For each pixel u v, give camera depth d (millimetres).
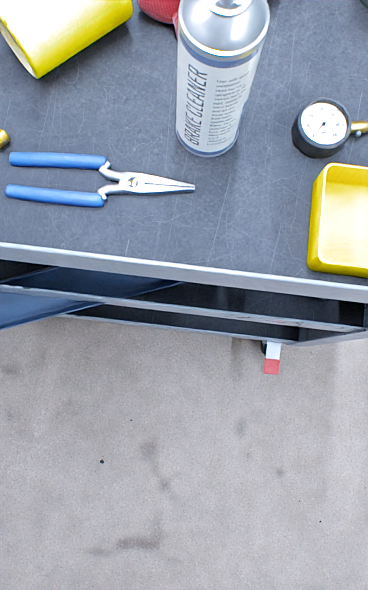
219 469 1210
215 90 364
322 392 1249
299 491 1211
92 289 731
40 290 675
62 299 736
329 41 503
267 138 484
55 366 1229
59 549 1167
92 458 1200
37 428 1205
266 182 478
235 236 468
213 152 471
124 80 487
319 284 406
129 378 1232
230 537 1188
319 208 442
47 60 444
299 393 1246
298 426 1234
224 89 363
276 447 1224
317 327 724
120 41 493
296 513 1203
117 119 480
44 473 1190
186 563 1175
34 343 1235
